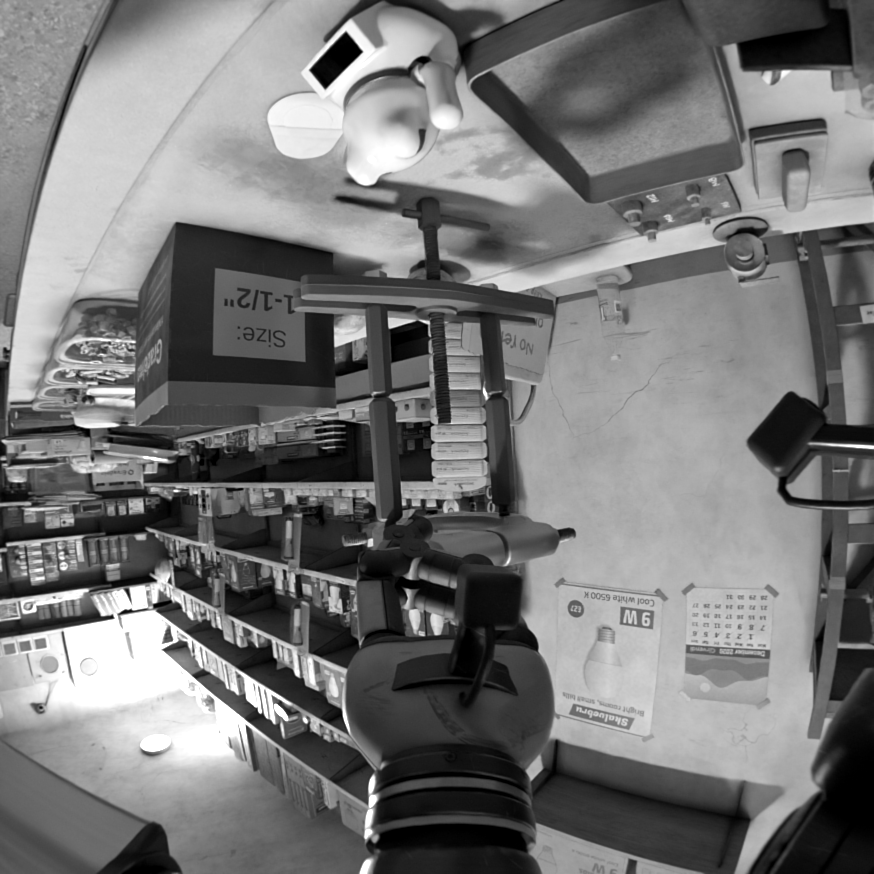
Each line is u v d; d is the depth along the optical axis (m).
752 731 1.312
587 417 1.731
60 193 0.306
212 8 0.172
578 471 1.764
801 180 0.281
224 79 0.238
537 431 1.873
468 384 1.583
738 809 1.307
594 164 0.363
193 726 4.012
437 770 0.137
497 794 0.133
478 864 0.108
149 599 4.157
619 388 1.643
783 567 1.281
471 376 1.585
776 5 0.095
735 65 0.217
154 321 0.469
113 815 0.110
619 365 1.637
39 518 3.641
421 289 0.396
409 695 0.167
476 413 1.586
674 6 0.178
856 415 1.118
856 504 0.111
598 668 1.715
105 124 0.243
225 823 2.683
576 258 0.569
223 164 0.335
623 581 1.653
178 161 0.317
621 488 1.654
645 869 1.245
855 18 0.072
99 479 2.092
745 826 1.237
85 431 1.511
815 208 0.374
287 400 0.499
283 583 2.502
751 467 1.350
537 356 1.675
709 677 1.430
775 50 0.117
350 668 0.190
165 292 0.431
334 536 2.754
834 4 0.099
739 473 1.377
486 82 0.257
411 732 0.155
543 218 0.474
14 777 0.105
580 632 1.767
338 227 0.477
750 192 0.379
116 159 0.286
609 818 1.473
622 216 0.447
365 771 2.461
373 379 0.404
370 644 0.195
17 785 0.103
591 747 1.727
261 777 3.295
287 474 3.062
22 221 1.391
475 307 0.434
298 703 2.552
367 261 0.575
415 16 0.188
